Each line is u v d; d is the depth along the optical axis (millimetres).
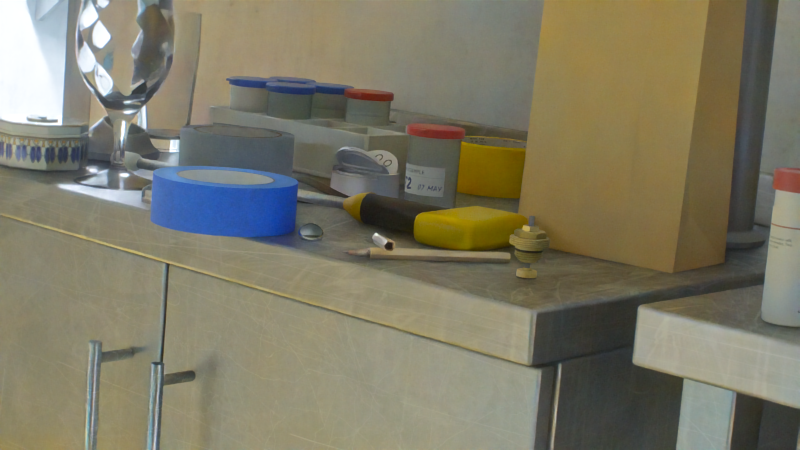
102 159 1665
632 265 1340
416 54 2006
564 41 1375
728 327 1035
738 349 1029
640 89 1332
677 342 1059
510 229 1361
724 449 1069
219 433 1384
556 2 1379
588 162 1362
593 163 1359
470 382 1197
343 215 1467
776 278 1043
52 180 1525
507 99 1916
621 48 1343
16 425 1580
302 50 2136
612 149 1348
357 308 1248
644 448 1265
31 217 1520
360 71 2069
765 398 1019
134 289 1449
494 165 1656
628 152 1340
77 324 1507
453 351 1206
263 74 2187
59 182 1516
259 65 2191
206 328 1387
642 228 1333
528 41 1891
